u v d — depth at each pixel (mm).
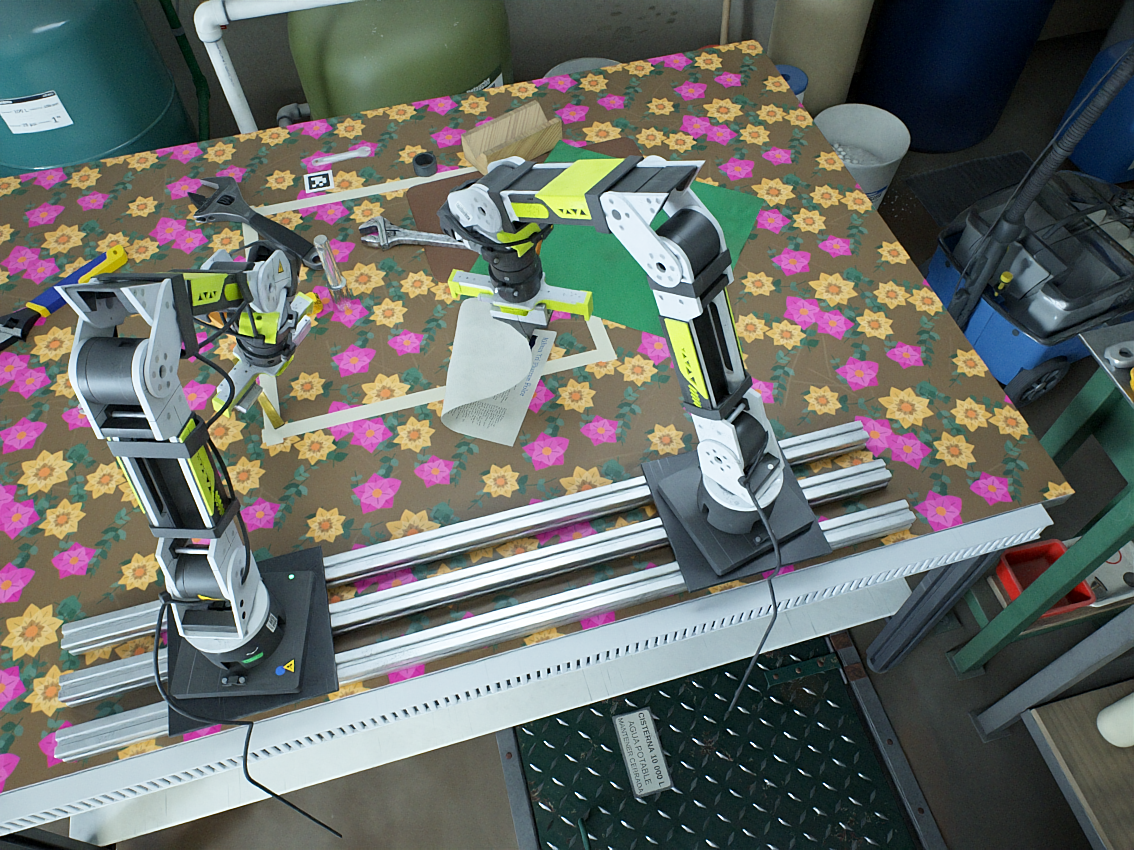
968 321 2069
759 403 932
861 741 1678
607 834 1590
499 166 935
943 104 2490
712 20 2586
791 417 1193
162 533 831
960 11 2269
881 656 1686
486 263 1359
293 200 1461
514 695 1504
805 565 1067
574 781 1644
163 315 718
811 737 1683
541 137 1484
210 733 964
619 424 1191
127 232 1424
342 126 1572
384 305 1323
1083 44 2970
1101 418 1241
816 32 2278
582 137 1543
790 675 1749
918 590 1475
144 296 696
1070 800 1451
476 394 1168
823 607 1585
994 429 1176
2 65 1627
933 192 2552
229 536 867
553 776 1650
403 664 992
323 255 1220
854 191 1451
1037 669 1750
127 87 1802
